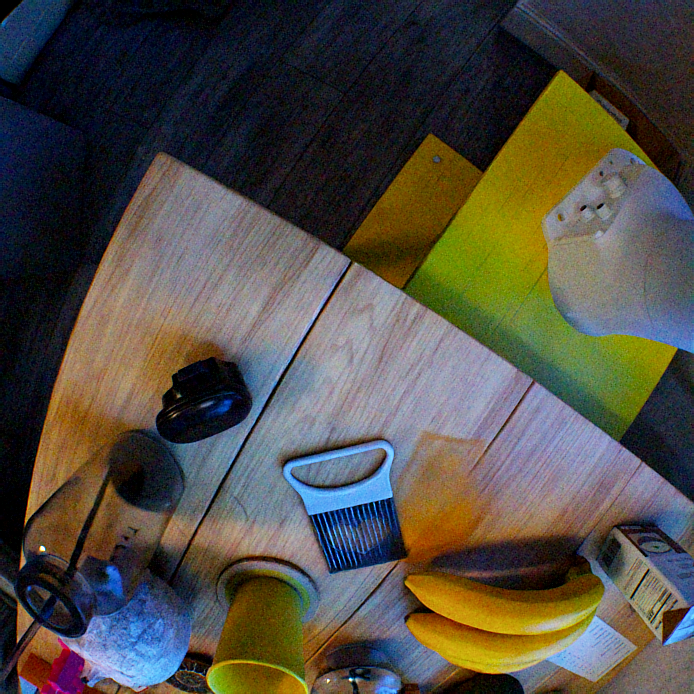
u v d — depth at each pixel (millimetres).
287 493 309
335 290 279
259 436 297
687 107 696
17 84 753
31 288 924
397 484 315
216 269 268
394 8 840
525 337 436
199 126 882
